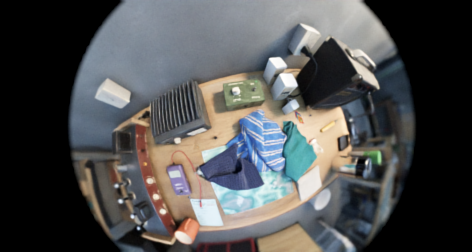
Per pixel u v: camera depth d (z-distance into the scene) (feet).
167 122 0.782
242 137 1.088
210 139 1.101
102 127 0.699
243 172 0.914
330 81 0.675
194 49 0.671
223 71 1.142
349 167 0.746
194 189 0.970
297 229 2.472
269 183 1.035
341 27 0.418
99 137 0.805
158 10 0.198
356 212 2.139
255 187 0.969
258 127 0.956
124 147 0.600
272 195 1.004
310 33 0.530
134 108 0.949
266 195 1.002
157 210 0.640
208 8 0.337
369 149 2.603
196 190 0.969
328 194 2.596
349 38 0.528
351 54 0.357
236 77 1.271
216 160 1.028
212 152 1.071
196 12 0.337
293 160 1.016
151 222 0.550
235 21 0.505
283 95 1.112
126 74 0.456
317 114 1.249
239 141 1.072
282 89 0.957
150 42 0.375
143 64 0.508
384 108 3.147
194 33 0.508
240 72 1.259
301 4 0.318
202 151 1.066
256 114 1.000
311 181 1.038
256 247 2.542
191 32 0.488
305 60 1.162
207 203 0.941
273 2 0.340
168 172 0.900
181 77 0.956
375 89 0.456
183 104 0.864
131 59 0.380
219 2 0.311
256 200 0.984
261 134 0.947
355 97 0.842
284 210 0.961
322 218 2.810
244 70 1.236
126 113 0.911
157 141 0.795
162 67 0.680
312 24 0.505
